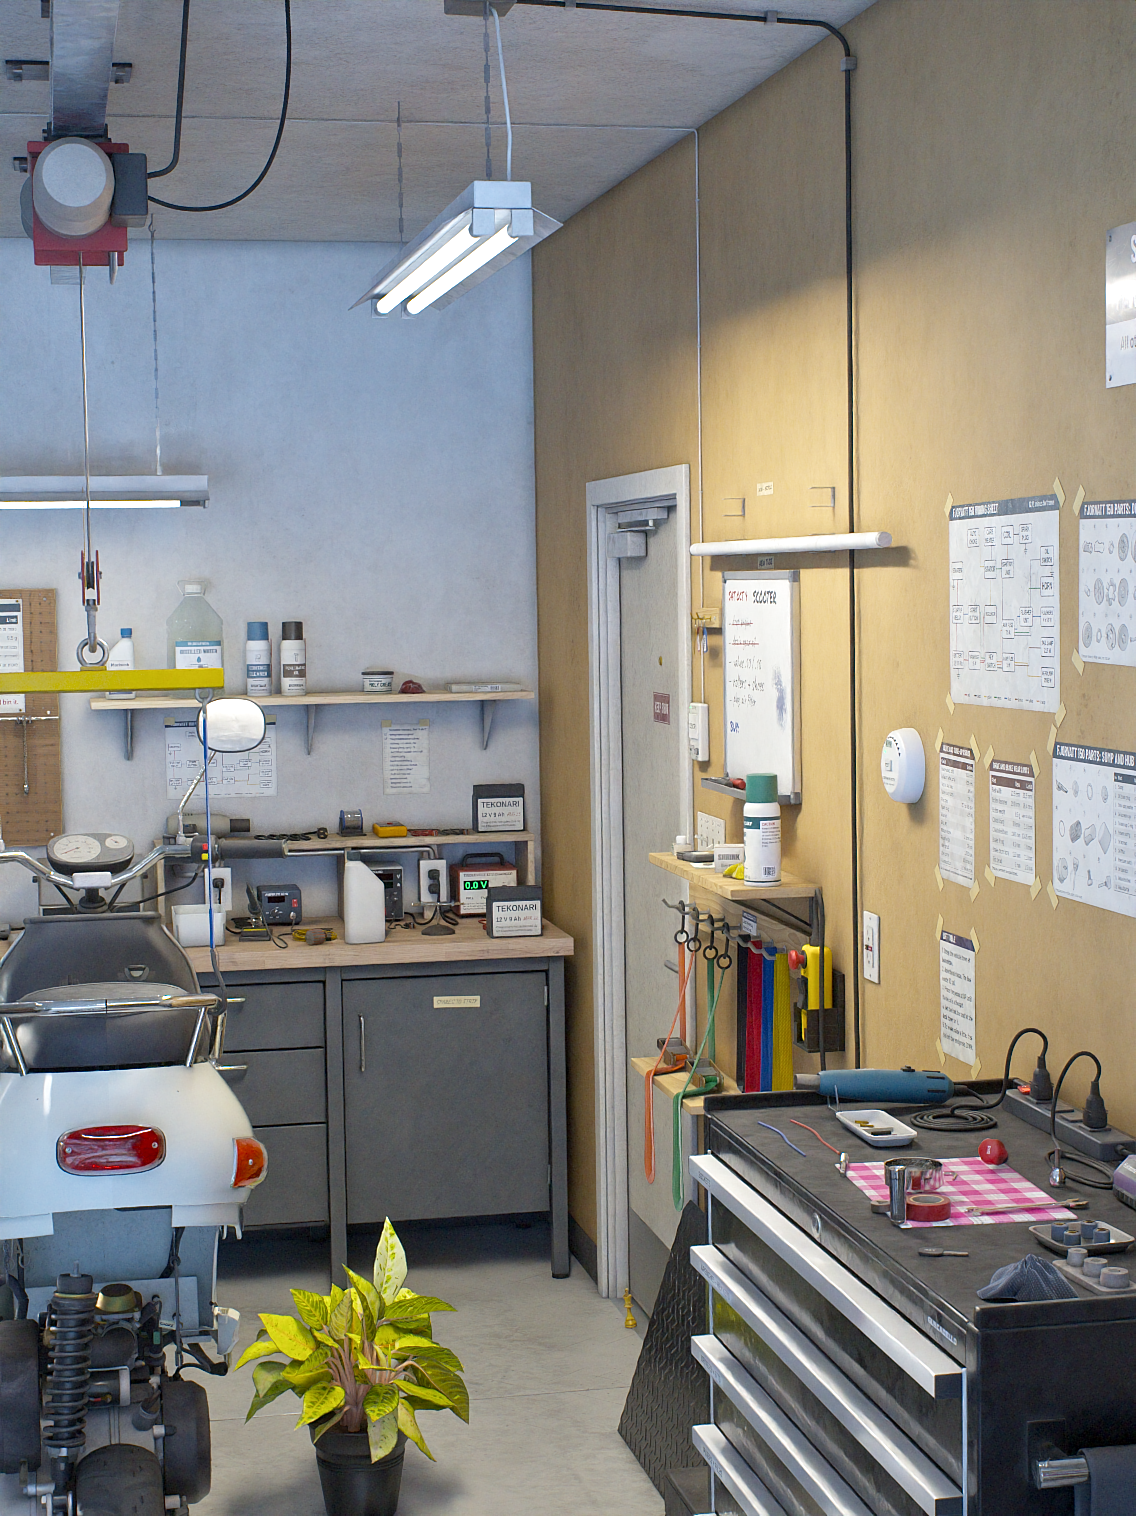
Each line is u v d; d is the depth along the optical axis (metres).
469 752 6.984
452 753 6.974
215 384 6.775
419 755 6.954
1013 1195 2.924
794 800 4.575
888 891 4.115
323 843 6.706
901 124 3.945
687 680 5.328
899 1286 2.647
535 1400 5.563
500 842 7.018
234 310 6.773
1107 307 3.201
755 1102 3.437
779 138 4.594
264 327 6.792
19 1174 3.492
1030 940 3.520
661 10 4.035
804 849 4.570
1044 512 3.423
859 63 4.137
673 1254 5.327
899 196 3.964
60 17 2.966
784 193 4.573
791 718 4.576
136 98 4.759
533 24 4.174
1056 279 3.362
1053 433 3.387
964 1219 2.819
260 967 6.282
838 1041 4.364
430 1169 6.458
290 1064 6.366
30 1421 3.543
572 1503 4.941
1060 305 3.351
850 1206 2.893
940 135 3.777
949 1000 3.843
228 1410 5.527
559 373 6.608
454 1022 6.445
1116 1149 3.081
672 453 5.444
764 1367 3.168
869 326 4.126
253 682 6.722
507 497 6.958
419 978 6.419
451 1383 4.925
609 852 6.258
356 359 6.848
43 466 6.698
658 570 5.817
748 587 4.844
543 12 4.086
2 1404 3.527
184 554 6.789
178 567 6.788
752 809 4.461
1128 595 3.164
